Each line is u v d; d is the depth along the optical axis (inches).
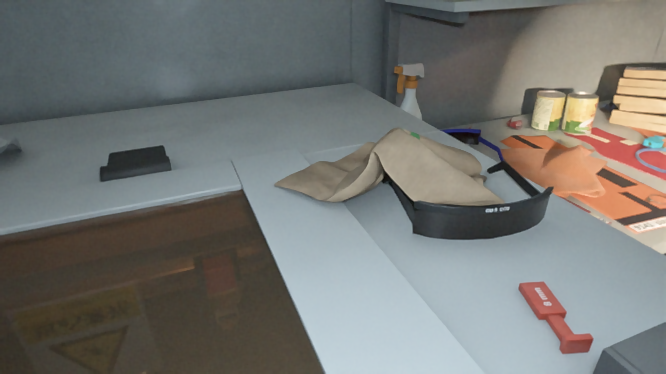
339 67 42.36
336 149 27.49
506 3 31.50
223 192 21.82
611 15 52.97
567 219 19.73
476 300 15.14
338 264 16.08
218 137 29.72
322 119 32.75
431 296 15.36
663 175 37.81
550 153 42.08
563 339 12.92
